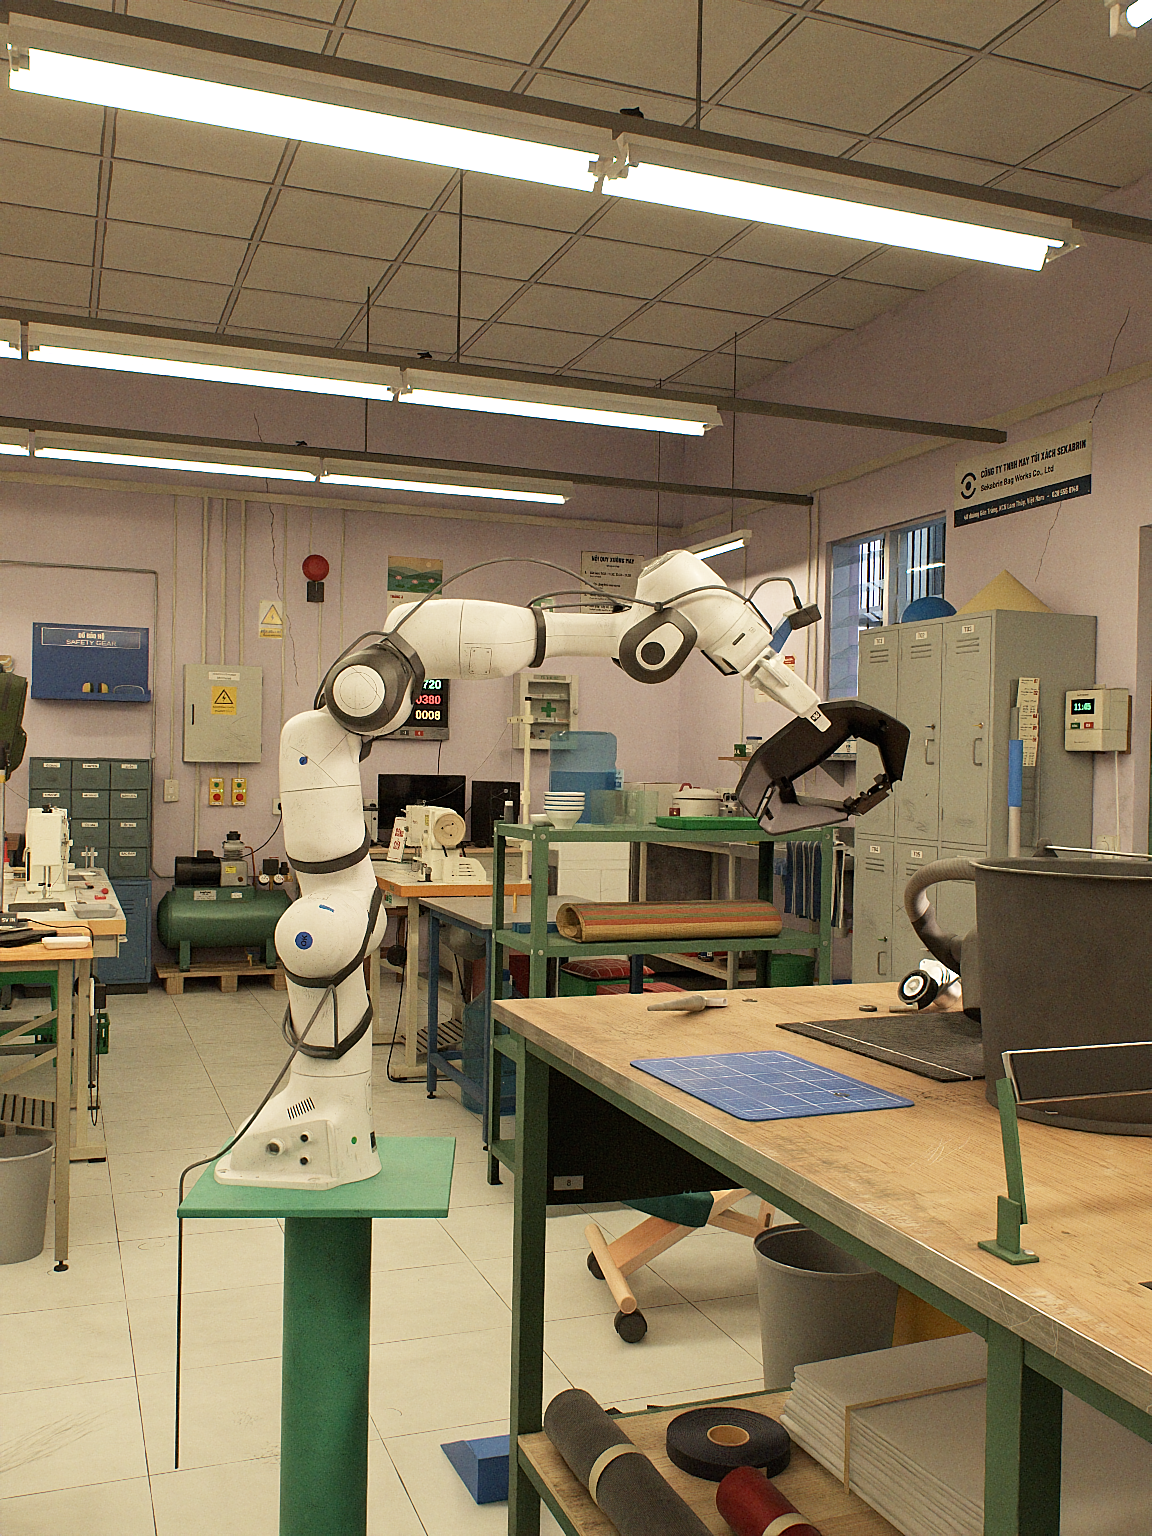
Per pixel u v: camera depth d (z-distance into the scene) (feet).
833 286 20.056
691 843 23.362
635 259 19.134
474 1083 14.853
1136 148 15.445
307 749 6.106
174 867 24.496
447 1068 15.594
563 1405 6.642
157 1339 9.472
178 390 24.399
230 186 16.943
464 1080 14.983
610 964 16.435
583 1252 11.315
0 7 8.199
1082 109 14.561
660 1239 10.028
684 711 27.712
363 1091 6.190
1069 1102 4.698
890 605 21.175
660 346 23.048
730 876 21.992
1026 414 17.885
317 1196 5.883
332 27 13.188
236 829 24.868
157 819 24.381
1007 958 4.852
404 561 25.883
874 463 21.205
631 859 25.701
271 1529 7.168
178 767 24.495
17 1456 7.862
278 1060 18.266
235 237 18.604
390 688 5.950
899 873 17.968
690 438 27.637
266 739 25.033
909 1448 6.019
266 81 8.602
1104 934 4.606
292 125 9.119
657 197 10.079
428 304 21.188
